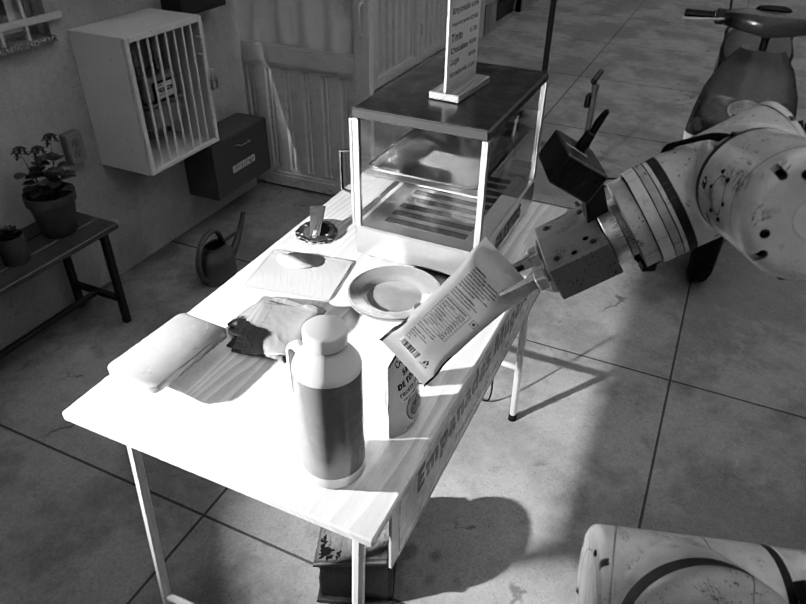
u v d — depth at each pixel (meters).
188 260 3.077
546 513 1.963
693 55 6.115
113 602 1.716
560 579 1.790
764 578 0.627
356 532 0.965
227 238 2.952
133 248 3.004
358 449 1.009
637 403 2.350
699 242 0.646
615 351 2.585
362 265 1.559
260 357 1.281
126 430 1.121
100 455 2.116
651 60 5.955
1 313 2.476
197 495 1.995
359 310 1.375
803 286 2.983
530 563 1.828
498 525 1.926
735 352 2.592
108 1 2.558
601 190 0.647
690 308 2.830
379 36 4.992
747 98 2.757
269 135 3.597
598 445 2.185
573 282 0.669
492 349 1.465
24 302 2.555
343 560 1.626
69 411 1.155
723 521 1.950
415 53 5.613
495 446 2.175
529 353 2.567
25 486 2.012
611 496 2.018
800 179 0.473
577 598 0.747
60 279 2.681
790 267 0.496
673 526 1.933
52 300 2.672
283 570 1.798
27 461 2.091
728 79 2.788
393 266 1.504
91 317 2.709
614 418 2.288
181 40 2.750
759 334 2.689
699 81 5.466
